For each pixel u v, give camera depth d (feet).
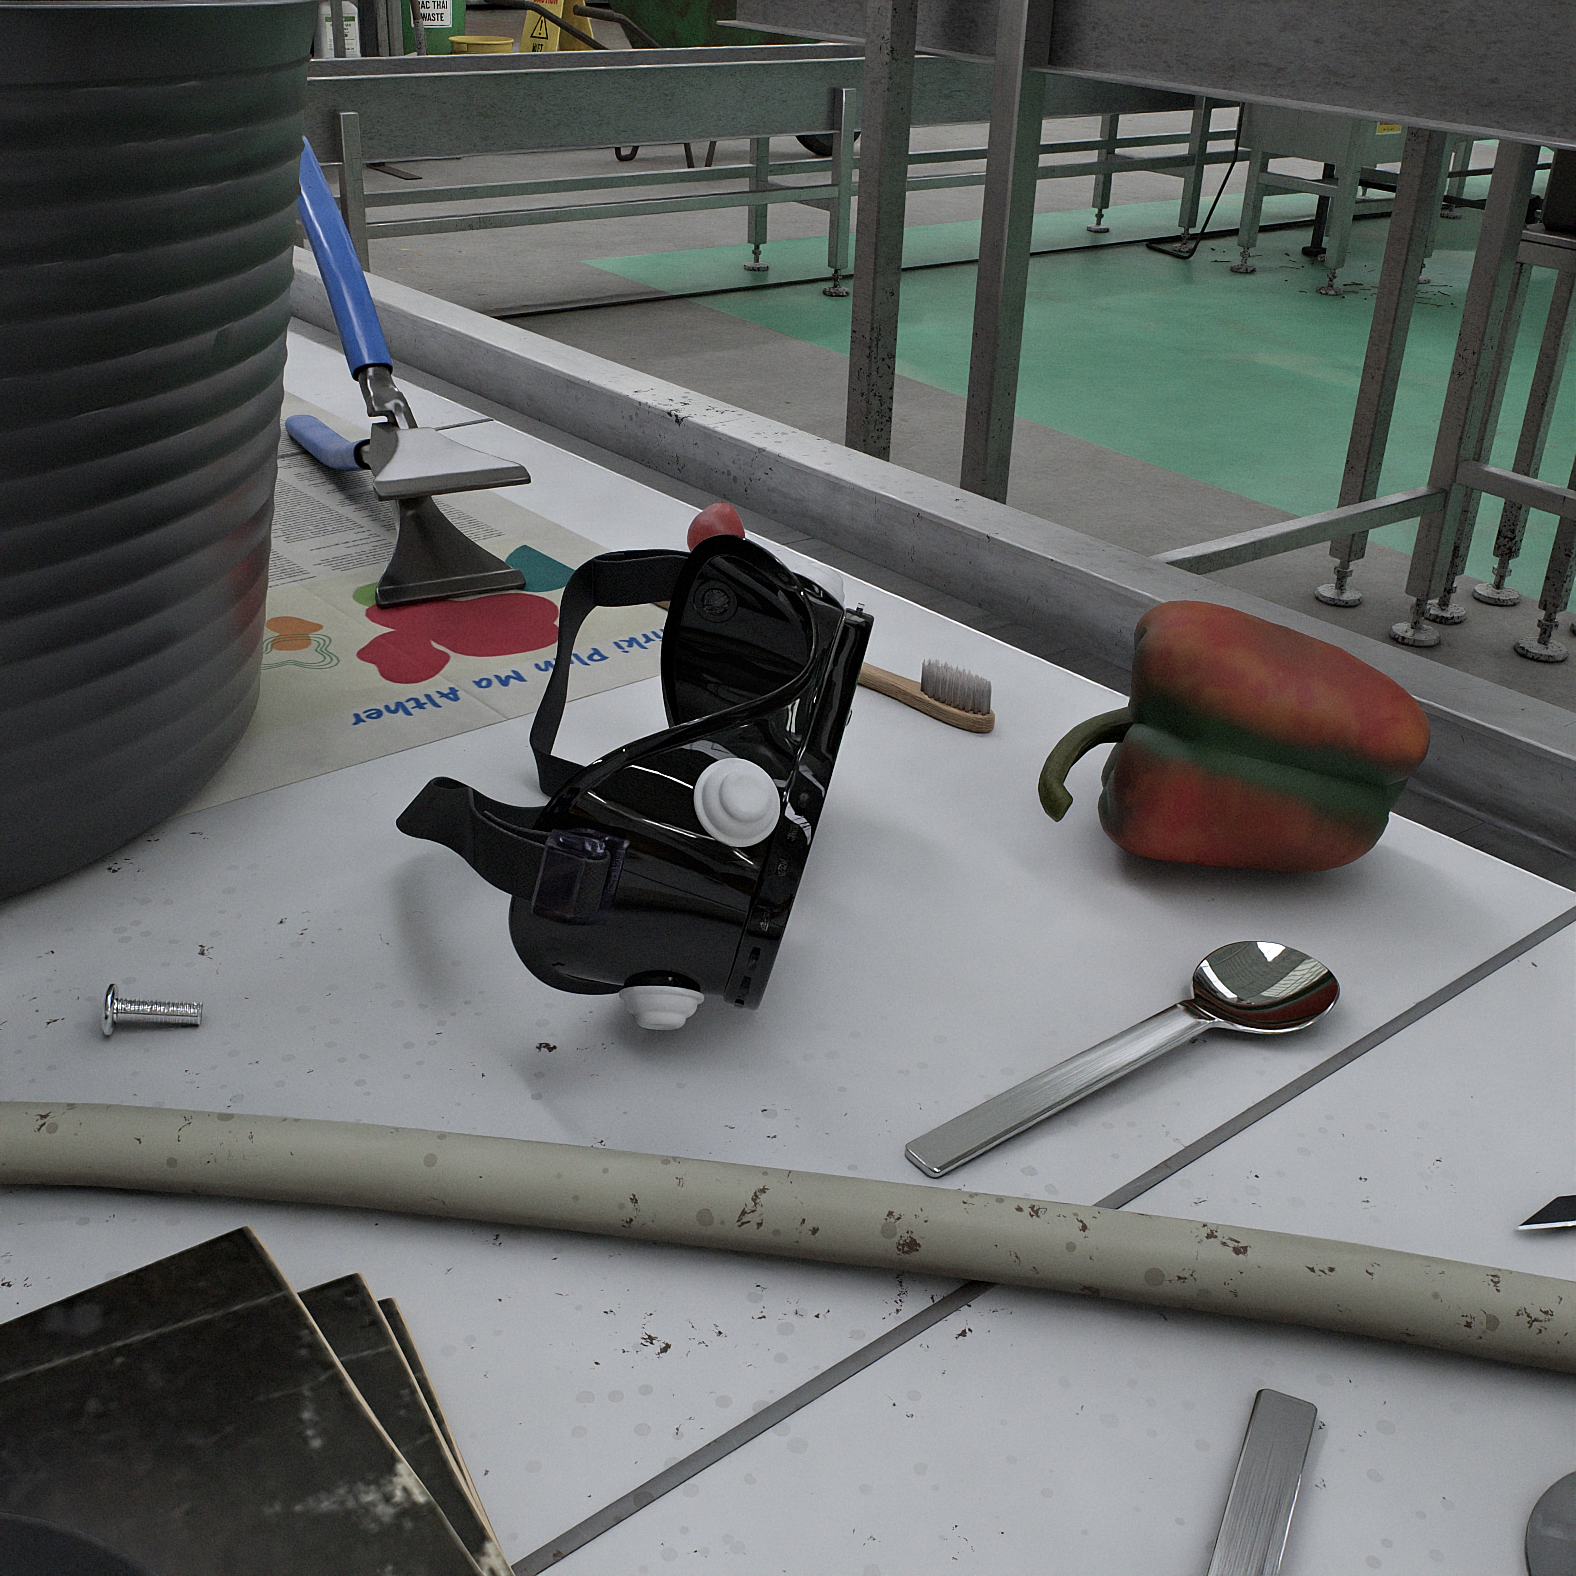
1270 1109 1.369
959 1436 1.075
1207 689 1.581
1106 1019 1.473
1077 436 11.441
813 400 12.022
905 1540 1.006
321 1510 0.961
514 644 2.137
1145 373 12.966
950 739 1.942
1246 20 5.084
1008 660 2.143
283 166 1.551
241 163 1.456
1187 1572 0.993
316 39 25.821
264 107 1.472
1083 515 10.021
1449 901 1.663
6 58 1.208
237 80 1.413
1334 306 15.252
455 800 1.395
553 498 2.636
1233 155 17.190
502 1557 0.955
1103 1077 1.367
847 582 2.362
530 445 2.871
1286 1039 1.456
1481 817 1.821
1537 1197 1.289
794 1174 1.198
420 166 20.604
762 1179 1.193
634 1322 1.150
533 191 14.304
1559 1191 1.295
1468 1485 1.053
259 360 1.598
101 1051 1.392
